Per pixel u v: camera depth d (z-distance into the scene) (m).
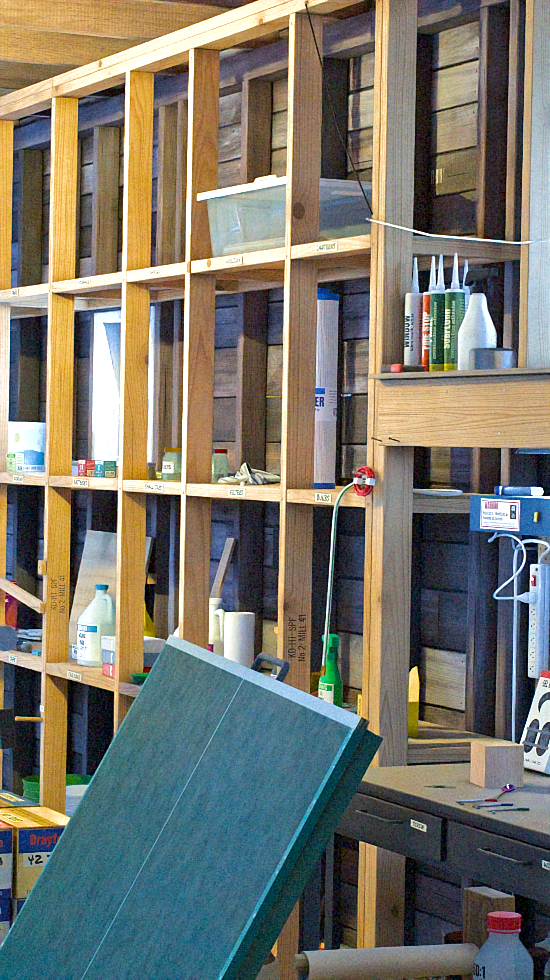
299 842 3.573
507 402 5.953
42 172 10.633
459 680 7.276
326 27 7.899
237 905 3.665
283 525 7.097
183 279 8.331
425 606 7.466
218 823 3.993
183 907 3.926
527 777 5.976
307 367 7.106
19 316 10.476
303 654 7.123
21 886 6.881
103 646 8.477
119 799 4.720
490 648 7.022
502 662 6.859
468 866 5.401
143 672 8.357
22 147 10.585
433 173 7.452
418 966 3.570
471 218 7.235
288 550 7.094
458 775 5.988
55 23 8.120
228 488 7.457
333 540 6.737
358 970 3.528
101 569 9.526
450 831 5.476
